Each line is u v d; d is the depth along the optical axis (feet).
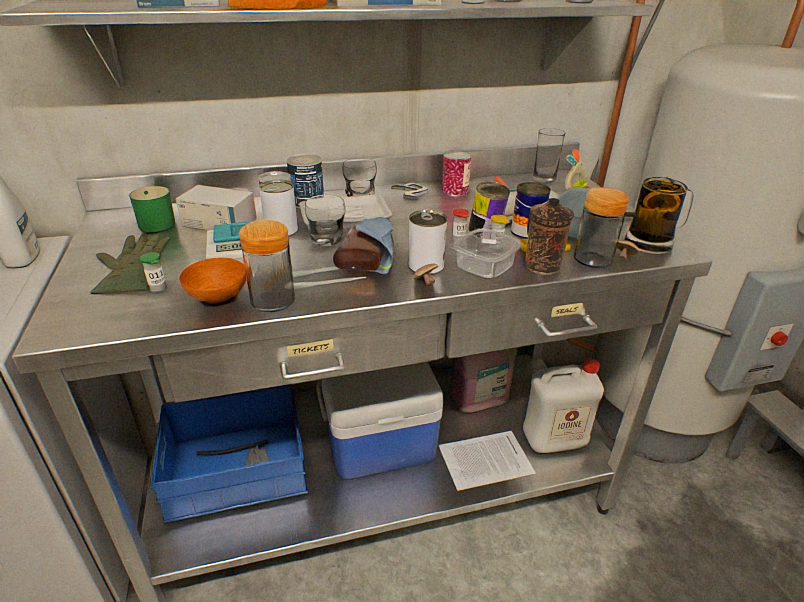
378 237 3.705
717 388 5.084
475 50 4.641
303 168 4.393
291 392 5.278
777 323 4.721
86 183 4.358
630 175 5.740
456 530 5.378
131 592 4.825
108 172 4.400
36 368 2.992
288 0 3.459
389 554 5.158
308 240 4.091
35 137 4.135
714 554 5.204
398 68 4.556
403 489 4.988
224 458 5.206
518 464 5.245
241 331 3.207
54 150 4.215
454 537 5.315
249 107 4.416
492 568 5.056
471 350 3.849
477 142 5.092
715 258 4.644
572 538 5.323
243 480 4.606
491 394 5.718
